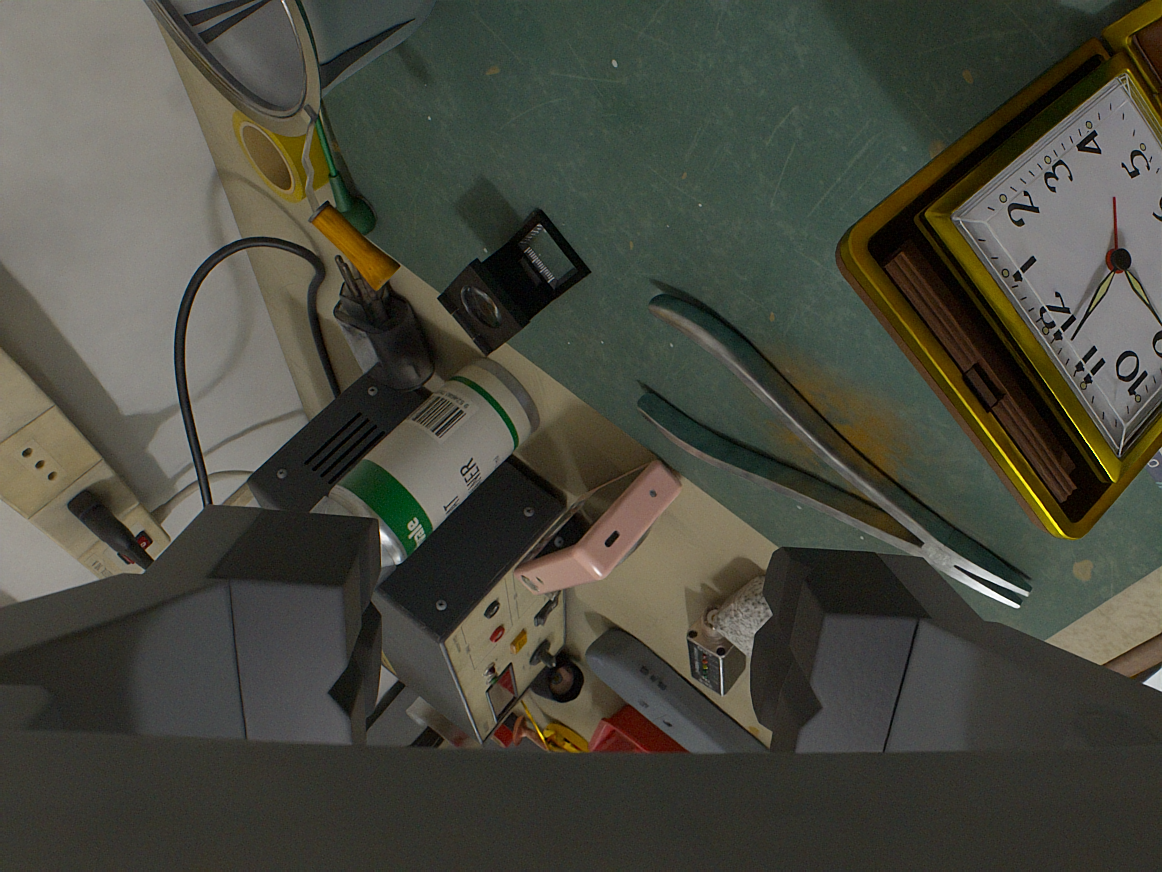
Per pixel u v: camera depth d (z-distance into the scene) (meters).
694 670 0.510
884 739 0.078
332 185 0.336
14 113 0.316
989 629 0.074
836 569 0.080
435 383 0.468
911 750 0.077
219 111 0.367
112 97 0.344
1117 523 0.276
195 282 0.380
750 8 0.199
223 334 0.507
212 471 0.583
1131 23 0.155
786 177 0.238
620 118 0.249
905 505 0.315
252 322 0.526
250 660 0.057
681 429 0.352
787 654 0.083
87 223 0.371
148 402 0.481
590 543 0.368
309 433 0.445
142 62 0.346
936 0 0.176
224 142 0.388
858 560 0.083
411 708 0.799
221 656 0.054
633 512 0.381
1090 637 0.333
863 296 0.155
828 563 0.081
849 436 0.312
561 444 0.441
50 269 0.369
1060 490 0.171
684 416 0.355
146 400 0.478
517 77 0.255
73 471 0.419
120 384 0.451
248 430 0.595
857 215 0.236
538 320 0.359
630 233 0.288
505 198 0.307
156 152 0.380
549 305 0.346
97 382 0.435
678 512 0.430
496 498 0.467
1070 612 0.323
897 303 0.151
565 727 0.942
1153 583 0.291
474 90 0.269
